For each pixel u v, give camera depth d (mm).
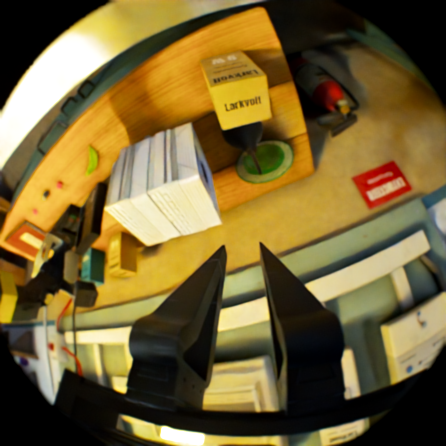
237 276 510
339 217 477
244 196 574
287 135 418
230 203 589
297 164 500
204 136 389
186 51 241
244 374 359
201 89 304
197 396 74
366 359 312
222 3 223
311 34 729
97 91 398
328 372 53
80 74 270
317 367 56
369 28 511
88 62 256
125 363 534
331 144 558
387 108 513
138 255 703
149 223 315
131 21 218
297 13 625
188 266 602
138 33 243
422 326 231
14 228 451
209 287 99
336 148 546
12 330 1170
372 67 604
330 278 392
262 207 576
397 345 246
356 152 514
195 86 297
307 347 57
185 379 66
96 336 585
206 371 91
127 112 307
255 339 432
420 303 288
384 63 585
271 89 321
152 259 669
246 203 602
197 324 82
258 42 242
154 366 64
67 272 578
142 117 323
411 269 337
